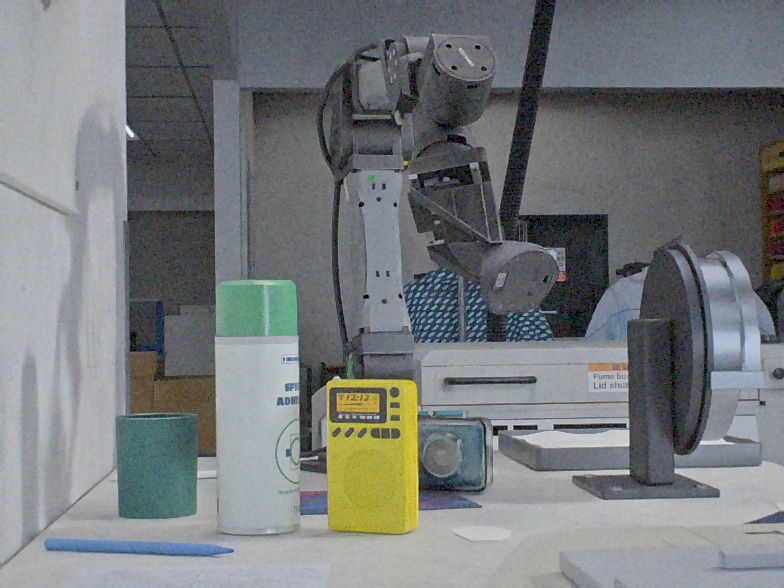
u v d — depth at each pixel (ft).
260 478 3.591
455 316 17.015
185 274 45.688
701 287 4.191
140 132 39.961
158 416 4.145
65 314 4.276
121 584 2.924
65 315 4.276
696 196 34.349
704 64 23.406
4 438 3.326
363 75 5.116
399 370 5.143
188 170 45.623
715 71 23.418
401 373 5.146
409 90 4.424
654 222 34.255
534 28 13.696
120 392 5.687
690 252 4.322
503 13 23.158
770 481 4.638
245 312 3.603
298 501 3.674
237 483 3.599
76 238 4.523
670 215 34.289
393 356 5.148
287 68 22.863
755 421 9.989
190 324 38.147
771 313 19.571
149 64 29.619
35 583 2.964
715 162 34.402
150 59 29.066
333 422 3.652
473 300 16.969
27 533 3.609
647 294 4.648
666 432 4.337
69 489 4.317
